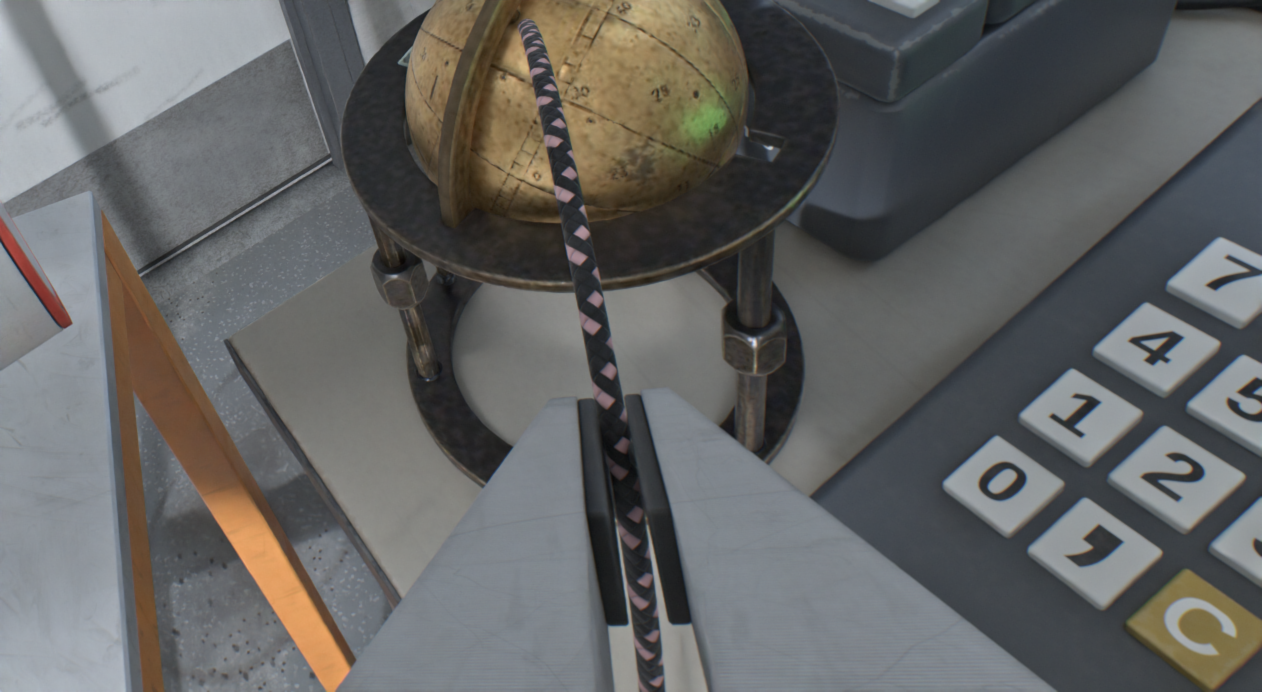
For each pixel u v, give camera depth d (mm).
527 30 158
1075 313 332
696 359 426
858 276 432
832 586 70
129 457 466
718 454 97
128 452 468
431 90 332
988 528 307
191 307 1753
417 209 337
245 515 748
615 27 300
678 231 299
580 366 440
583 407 119
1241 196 331
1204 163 342
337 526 1376
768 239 306
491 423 433
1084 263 340
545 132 129
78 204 567
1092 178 433
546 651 69
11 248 298
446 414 435
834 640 64
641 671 120
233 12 1643
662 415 111
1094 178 432
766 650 64
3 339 313
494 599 77
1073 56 414
